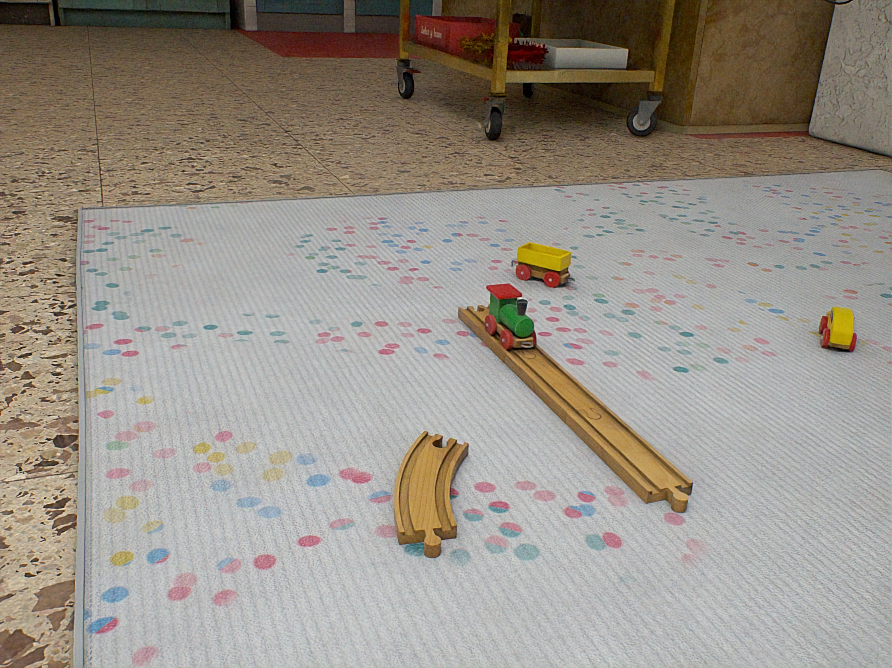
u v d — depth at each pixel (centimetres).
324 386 79.6
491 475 67.0
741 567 58.1
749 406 79.9
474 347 89.3
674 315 100.3
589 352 89.5
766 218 142.8
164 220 125.9
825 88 215.5
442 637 50.7
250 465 66.8
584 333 94.1
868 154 203.5
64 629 50.8
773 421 77.4
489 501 63.8
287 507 61.9
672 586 55.9
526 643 50.6
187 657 48.4
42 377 80.0
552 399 77.0
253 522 60.1
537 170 171.4
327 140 189.5
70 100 221.5
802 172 177.3
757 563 58.5
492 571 56.4
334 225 127.6
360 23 464.2
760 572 57.7
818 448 73.3
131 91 240.2
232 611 51.9
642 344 92.1
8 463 66.6
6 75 256.5
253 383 79.5
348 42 410.9
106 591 53.0
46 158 161.0
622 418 76.6
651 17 223.7
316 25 456.4
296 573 55.4
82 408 73.4
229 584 54.1
